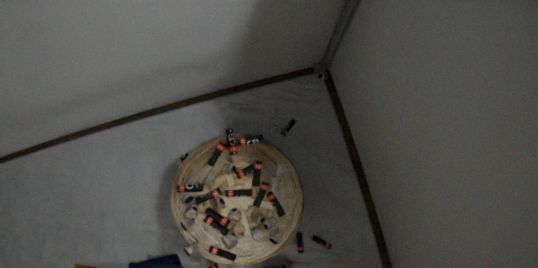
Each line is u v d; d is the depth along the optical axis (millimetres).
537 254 275
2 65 442
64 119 718
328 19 626
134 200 776
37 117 659
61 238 754
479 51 307
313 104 825
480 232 377
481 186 360
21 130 691
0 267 733
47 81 540
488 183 345
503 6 253
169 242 756
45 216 766
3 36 384
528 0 222
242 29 585
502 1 252
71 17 409
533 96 249
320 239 744
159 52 579
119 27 471
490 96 310
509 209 314
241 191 598
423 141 481
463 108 364
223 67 715
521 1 230
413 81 464
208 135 809
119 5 423
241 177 607
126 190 781
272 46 681
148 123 817
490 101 312
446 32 354
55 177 788
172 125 815
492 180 337
